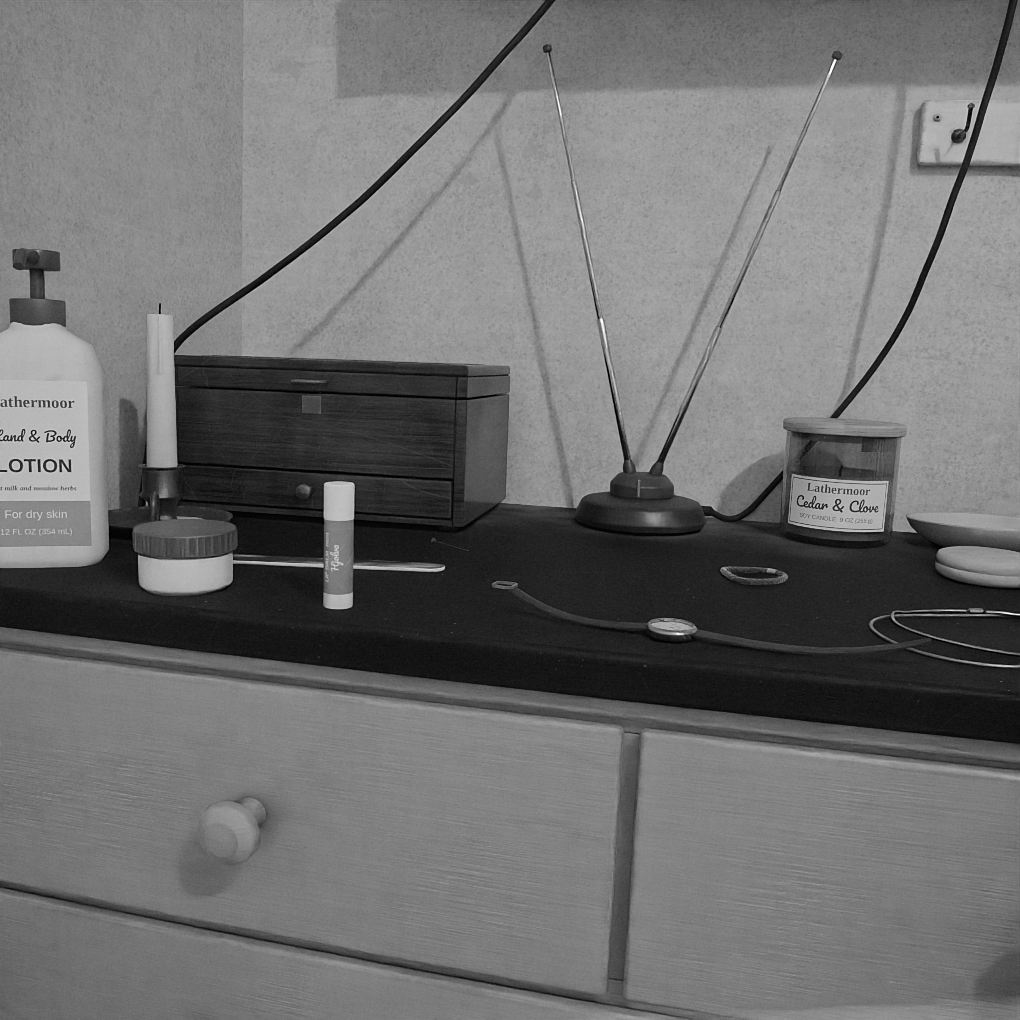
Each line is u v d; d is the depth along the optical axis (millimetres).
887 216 817
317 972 522
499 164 887
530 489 925
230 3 898
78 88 703
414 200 910
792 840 450
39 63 662
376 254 926
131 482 807
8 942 570
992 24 777
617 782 467
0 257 642
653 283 871
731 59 828
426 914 501
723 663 445
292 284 950
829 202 826
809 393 853
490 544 708
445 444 732
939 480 838
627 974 480
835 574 648
